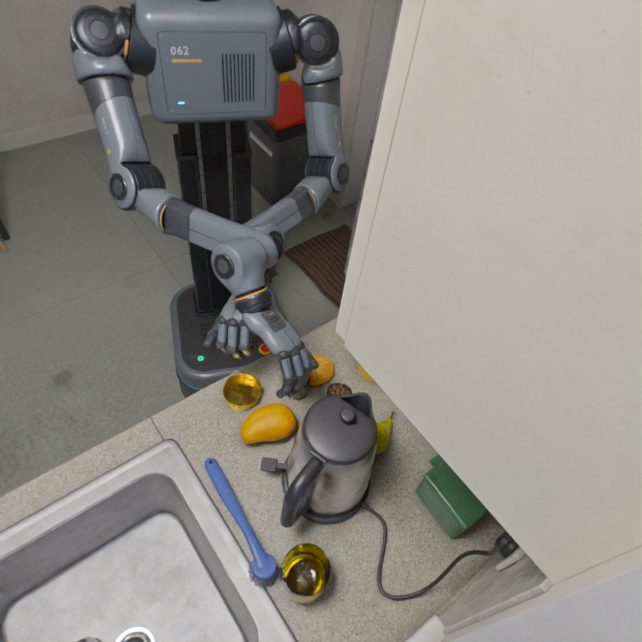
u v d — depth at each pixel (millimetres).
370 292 469
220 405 1049
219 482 934
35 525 873
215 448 992
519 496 418
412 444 1042
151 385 2057
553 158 268
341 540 914
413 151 348
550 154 268
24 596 954
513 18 253
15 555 856
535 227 295
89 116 2976
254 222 1073
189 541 1044
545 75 253
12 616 935
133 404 1999
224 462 977
